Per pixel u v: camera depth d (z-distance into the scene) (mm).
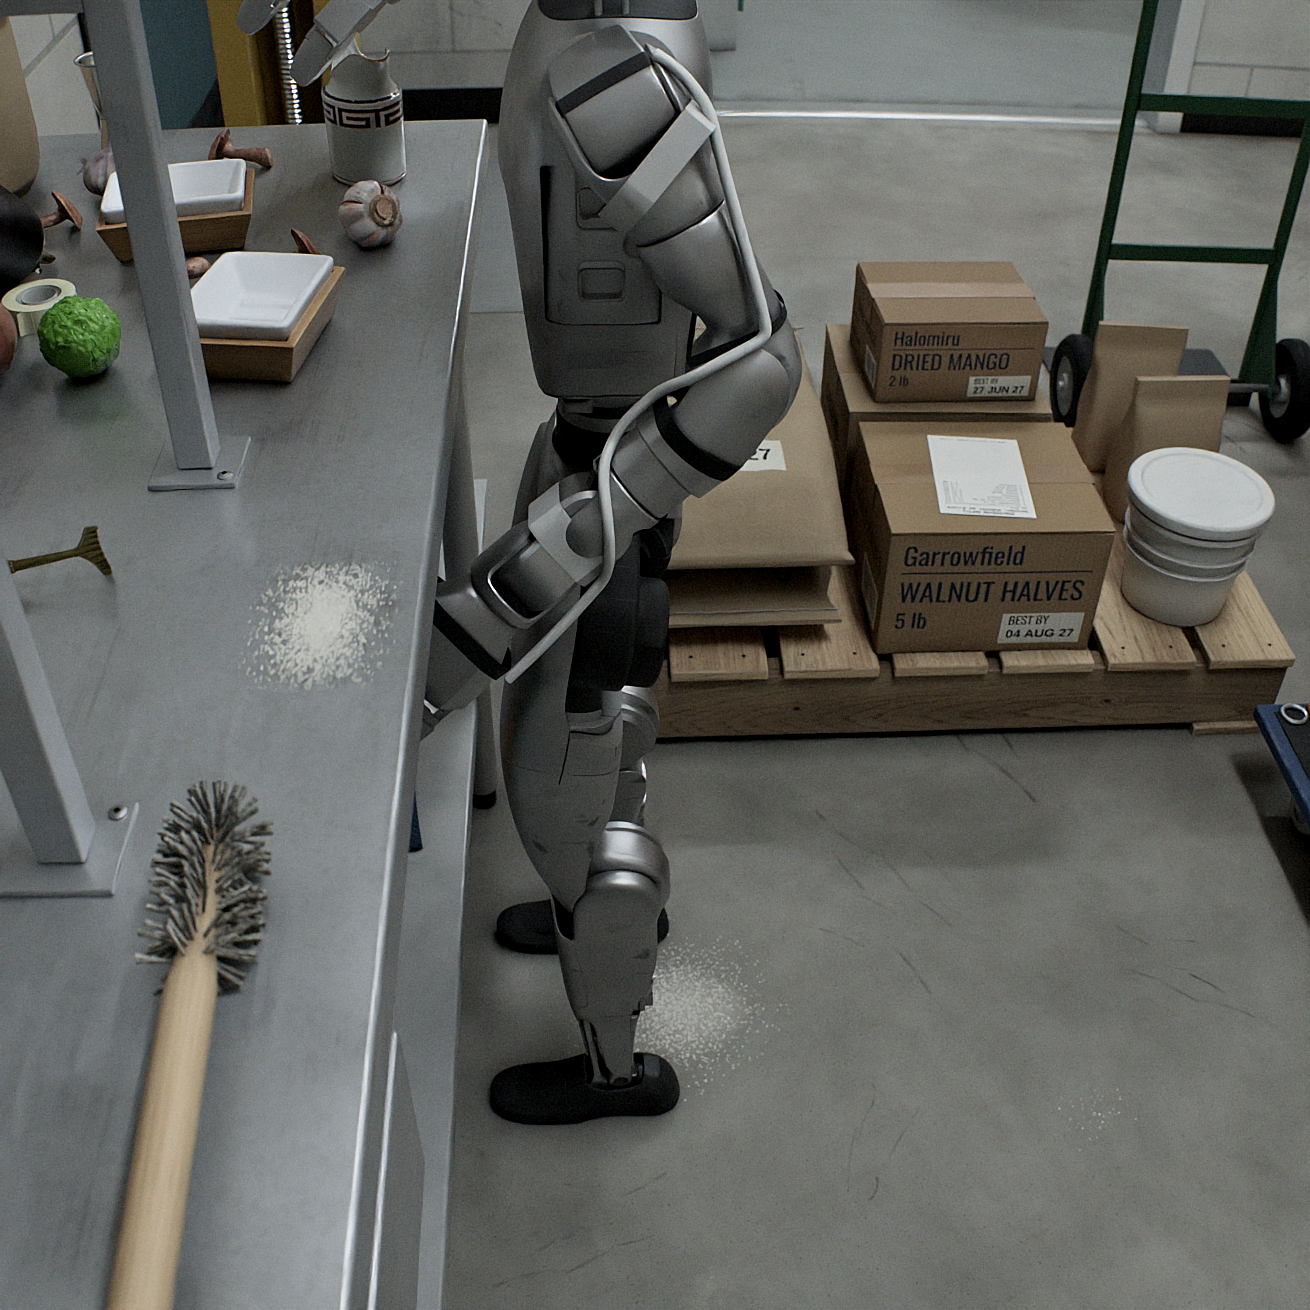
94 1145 545
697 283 894
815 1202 1500
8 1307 493
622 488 958
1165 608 2000
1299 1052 1643
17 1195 527
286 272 1039
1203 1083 1612
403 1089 649
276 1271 509
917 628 1933
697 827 1911
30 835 636
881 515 1887
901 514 1860
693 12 923
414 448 927
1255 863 1871
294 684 753
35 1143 544
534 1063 1606
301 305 977
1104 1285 1426
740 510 1866
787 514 1869
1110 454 2197
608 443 963
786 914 1801
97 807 678
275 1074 573
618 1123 1571
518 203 976
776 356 930
